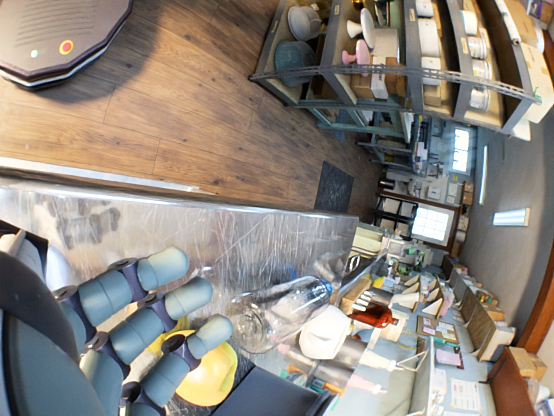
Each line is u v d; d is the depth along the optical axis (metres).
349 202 3.536
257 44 1.323
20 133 0.418
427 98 1.053
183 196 0.171
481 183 3.471
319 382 0.754
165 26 0.801
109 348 0.052
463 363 0.962
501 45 0.667
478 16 0.768
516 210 1.611
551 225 0.864
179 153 1.105
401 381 0.896
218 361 0.144
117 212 0.124
